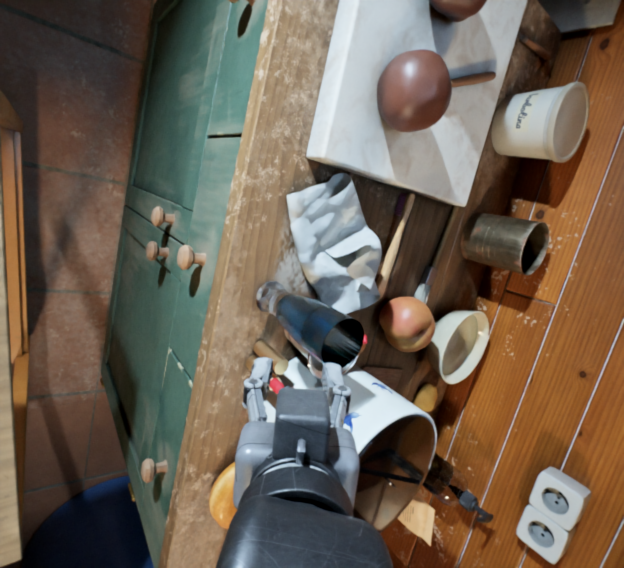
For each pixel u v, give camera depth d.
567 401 0.624
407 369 0.688
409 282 0.616
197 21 0.638
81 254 1.029
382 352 0.629
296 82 0.400
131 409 0.786
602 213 0.606
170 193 0.681
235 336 0.449
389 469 0.408
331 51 0.404
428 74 0.375
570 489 0.579
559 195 0.658
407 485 0.444
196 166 0.563
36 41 0.850
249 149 0.394
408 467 0.432
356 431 0.383
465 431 0.761
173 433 0.553
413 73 0.375
